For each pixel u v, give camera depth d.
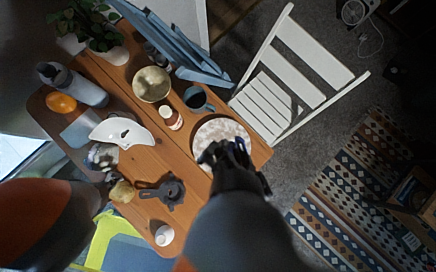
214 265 0.110
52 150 1.230
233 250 0.118
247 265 0.106
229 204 0.166
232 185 0.212
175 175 0.651
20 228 0.249
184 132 0.671
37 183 0.288
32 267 0.263
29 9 0.523
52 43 0.625
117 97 0.682
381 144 1.439
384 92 1.500
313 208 1.364
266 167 1.399
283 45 1.531
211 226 0.147
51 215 0.275
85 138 0.659
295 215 1.355
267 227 0.145
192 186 0.647
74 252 0.292
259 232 0.137
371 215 1.368
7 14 0.498
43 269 0.263
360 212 1.369
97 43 0.624
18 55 0.580
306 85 0.808
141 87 0.662
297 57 1.521
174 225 0.630
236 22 1.544
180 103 0.685
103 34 0.549
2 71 0.580
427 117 1.481
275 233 0.143
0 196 0.246
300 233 1.340
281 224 0.163
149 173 0.650
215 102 0.688
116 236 1.115
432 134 1.464
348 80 0.699
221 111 0.684
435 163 1.149
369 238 1.346
